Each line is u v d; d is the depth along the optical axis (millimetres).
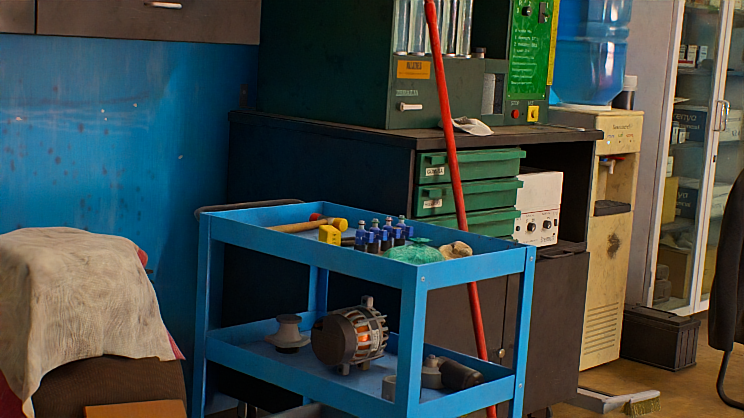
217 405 3405
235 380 3230
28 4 2391
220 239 2528
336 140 2880
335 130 2871
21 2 2378
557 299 3276
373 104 2864
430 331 2849
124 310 2211
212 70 3190
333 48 2946
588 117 3848
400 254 2242
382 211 2790
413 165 2726
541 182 3191
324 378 2334
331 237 2392
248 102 3308
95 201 2968
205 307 2578
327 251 2298
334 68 2949
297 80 3047
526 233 3174
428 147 2723
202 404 2617
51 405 2107
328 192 2914
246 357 2498
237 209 2715
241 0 2817
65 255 2151
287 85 3076
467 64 3049
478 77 3095
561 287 3282
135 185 3055
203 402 2659
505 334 3104
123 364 2212
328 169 2908
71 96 2867
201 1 2726
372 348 2505
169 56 3072
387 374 2556
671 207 4609
